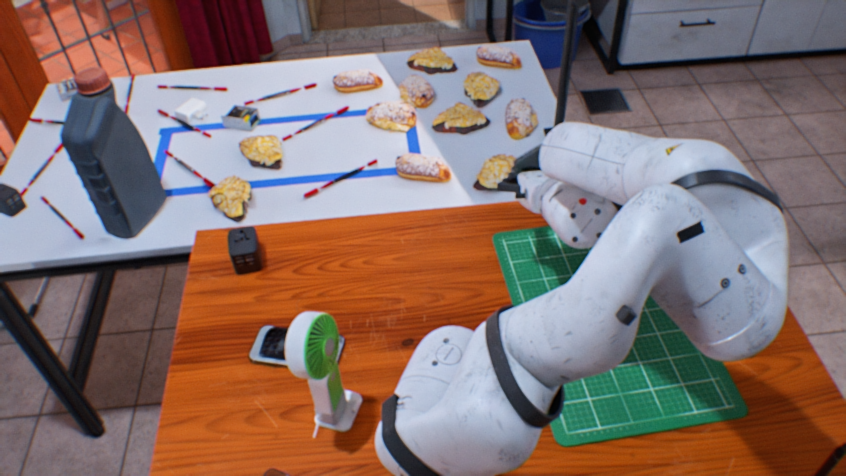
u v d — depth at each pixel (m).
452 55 2.059
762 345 0.565
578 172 0.807
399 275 1.234
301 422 1.029
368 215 1.349
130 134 1.446
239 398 1.062
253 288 1.223
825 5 3.165
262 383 1.080
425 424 0.628
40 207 1.624
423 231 1.313
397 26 3.788
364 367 1.096
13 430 2.064
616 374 1.068
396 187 1.634
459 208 1.356
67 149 1.369
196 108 1.860
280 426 1.025
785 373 1.062
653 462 0.966
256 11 3.243
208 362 1.111
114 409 2.108
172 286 2.465
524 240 1.283
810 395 1.033
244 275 1.246
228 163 1.720
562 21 3.222
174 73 2.038
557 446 0.988
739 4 3.119
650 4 3.076
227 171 1.698
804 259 2.464
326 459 0.985
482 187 1.604
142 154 1.497
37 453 2.007
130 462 1.980
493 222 1.324
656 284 0.559
